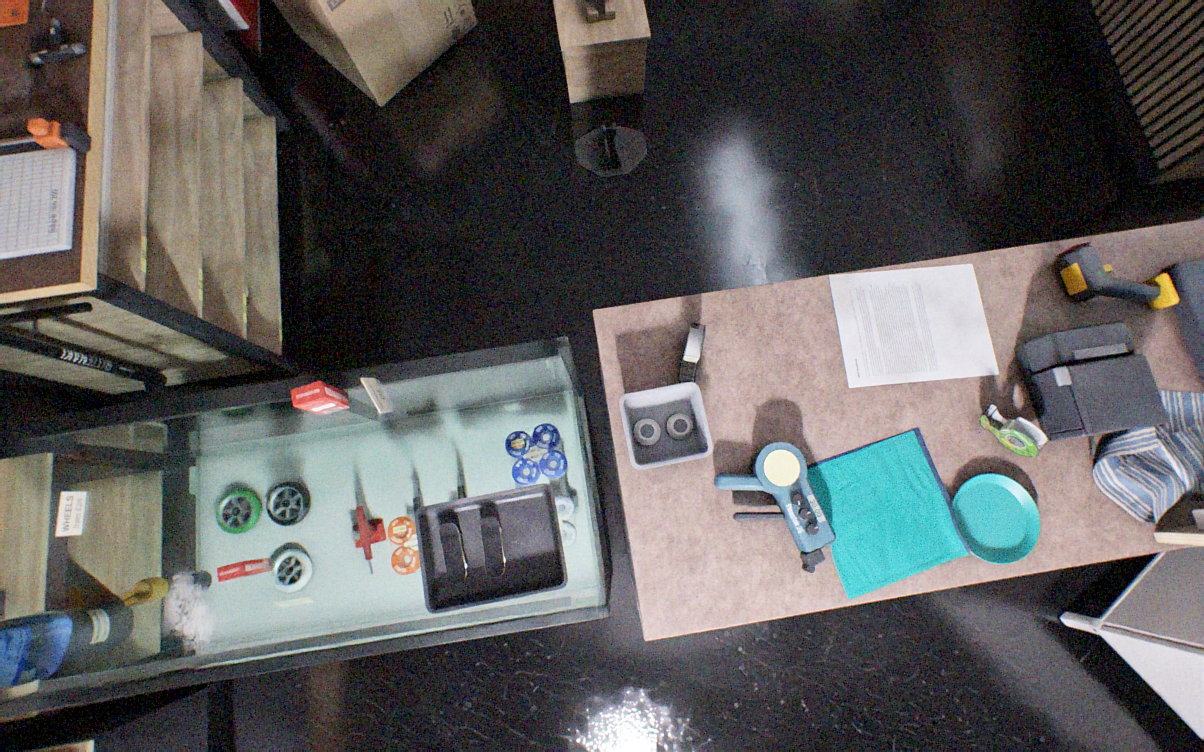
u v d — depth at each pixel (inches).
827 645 72.81
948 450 42.13
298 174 87.71
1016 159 87.53
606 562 58.28
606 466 77.88
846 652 72.61
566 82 90.89
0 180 47.52
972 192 86.36
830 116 89.30
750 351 43.84
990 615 73.43
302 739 70.86
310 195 86.92
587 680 72.13
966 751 70.08
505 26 93.29
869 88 90.37
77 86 50.26
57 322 56.31
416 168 87.77
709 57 91.76
